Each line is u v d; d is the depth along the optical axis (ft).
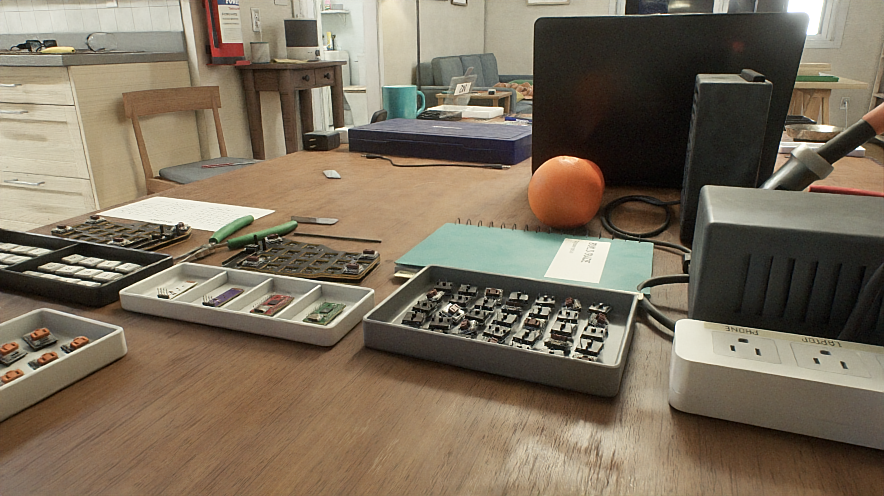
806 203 1.336
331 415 1.093
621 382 1.191
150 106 8.193
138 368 1.257
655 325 1.427
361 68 23.288
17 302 1.584
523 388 1.173
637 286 1.547
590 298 1.475
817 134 3.749
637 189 2.725
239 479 0.935
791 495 0.893
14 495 0.906
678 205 2.457
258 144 10.087
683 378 1.070
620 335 1.353
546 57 2.571
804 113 9.022
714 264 1.227
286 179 2.980
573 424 1.062
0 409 1.072
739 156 1.862
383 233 2.129
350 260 1.778
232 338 1.381
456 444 1.012
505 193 2.672
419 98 15.084
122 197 8.182
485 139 3.297
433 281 1.639
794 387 1.002
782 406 1.019
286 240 1.960
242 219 2.197
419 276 1.567
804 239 1.153
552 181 2.023
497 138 3.293
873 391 0.960
